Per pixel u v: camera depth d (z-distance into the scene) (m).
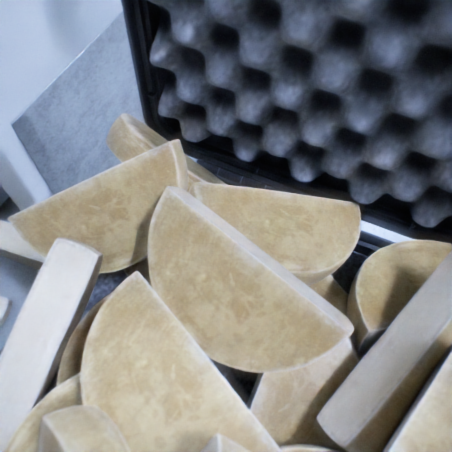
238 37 0.273
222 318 0.231
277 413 0.242
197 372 0.214
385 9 0.218
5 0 0.277
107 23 0.388
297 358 0.220
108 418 0.194
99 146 0.451
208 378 0.212
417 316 0.230
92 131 0.428
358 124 0.267
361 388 0.221
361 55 0.241
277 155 0.324
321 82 0.254
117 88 0.442
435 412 0.180
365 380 0.223
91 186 0.272
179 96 0.318
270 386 0.246
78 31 0.355
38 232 0.287
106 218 0.277
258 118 0.304
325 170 0.322
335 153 0.309
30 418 0.230
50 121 0.361
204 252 0.235
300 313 0.218
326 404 0.229
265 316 0.224
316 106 0.290
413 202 0.318
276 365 0.223
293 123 0.313
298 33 0.233
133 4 0.270
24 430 0.227
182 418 0.202
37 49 0.319
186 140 0.368
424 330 0.220
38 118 0.346
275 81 0.278
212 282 0.233
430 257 0.294
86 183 0.272
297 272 0.266
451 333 0.217
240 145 0.345
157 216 0.245
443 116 0.255
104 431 0.181
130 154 0.300
